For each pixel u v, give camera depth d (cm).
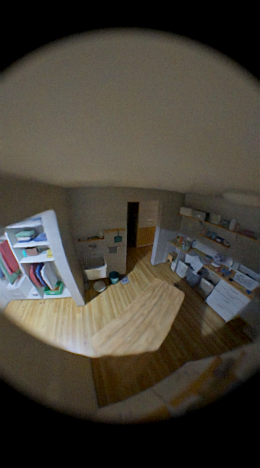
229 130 8.6
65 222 139.6
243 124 6.0
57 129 12.4
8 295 114.8
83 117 10.9
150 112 10.2
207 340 80.4
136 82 5.3
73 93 6.0
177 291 123.3
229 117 6.3
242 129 6.9
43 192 69.8
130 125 14.1
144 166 43.7
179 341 92.4
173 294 119.3
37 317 109.8
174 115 9.9
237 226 117.9
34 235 132.5
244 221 113.4
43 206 70.6
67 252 131.8
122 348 58.5
